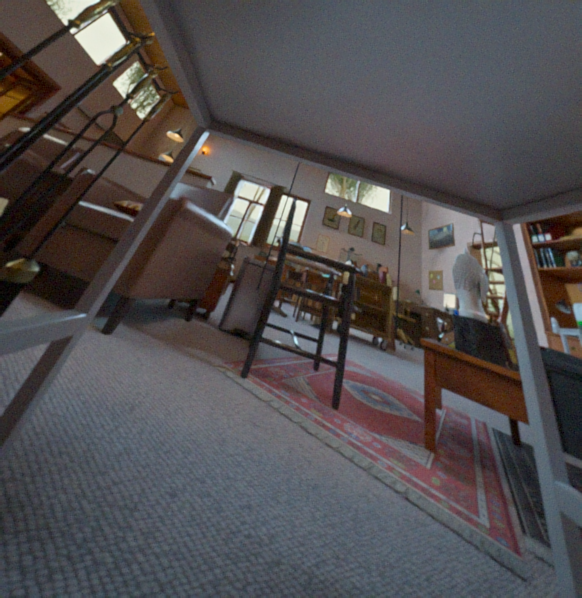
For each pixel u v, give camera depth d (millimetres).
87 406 585
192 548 375
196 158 7570
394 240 7002
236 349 1337
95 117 530
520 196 625
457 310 5052
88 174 1435
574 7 277
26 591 281
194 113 677
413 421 1148
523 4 288
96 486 416
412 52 379
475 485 792
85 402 595
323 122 598
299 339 2139
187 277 1414
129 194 1664
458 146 531
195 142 704
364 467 696
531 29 307
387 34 366
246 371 1012
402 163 651
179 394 755
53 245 1208
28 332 358
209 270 1640
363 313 3733
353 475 656
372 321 3692
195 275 1490
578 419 1496
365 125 561
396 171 695
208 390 833
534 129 436
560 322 3092
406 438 955
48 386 429
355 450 761
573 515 398
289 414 844
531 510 758
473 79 388
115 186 1558
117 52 534
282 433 734
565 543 398
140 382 749
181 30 476
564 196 559
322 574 399
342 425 888
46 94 4606
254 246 6425
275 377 1118
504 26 313
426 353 1078
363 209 7388
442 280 5742
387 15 343
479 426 1401
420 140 551
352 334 3815
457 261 1320
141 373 799
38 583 290
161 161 2524
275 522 458
